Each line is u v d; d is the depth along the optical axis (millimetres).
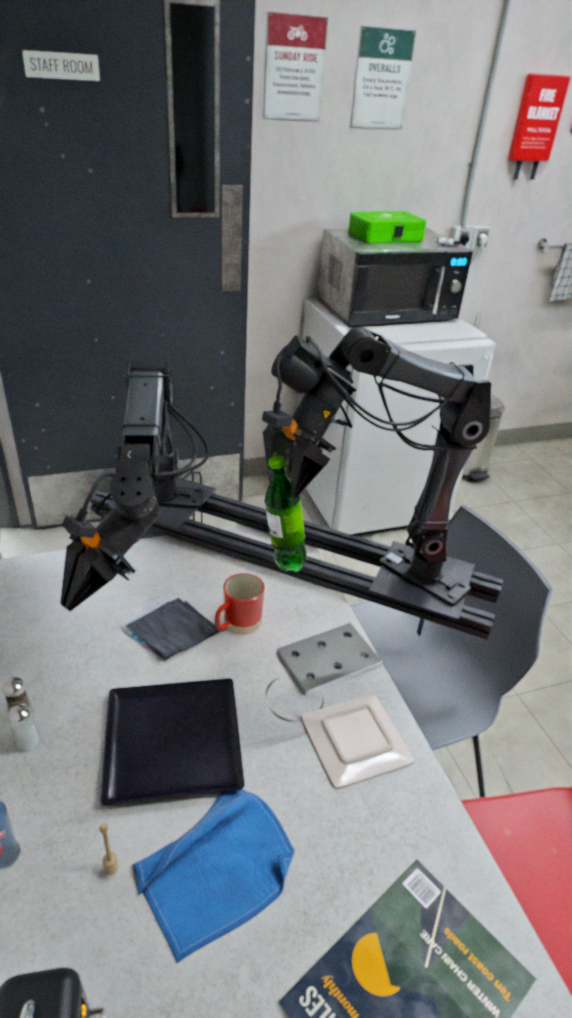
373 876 935
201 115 2020
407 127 2436
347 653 1260
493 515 2987
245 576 1309
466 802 1310
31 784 1016
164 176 2089
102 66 1876
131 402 1133
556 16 2378
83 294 2217
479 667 1576
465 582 1401
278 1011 798
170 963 832
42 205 2028
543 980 842
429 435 2557
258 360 2792
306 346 1031
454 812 1022
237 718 1115
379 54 2264
